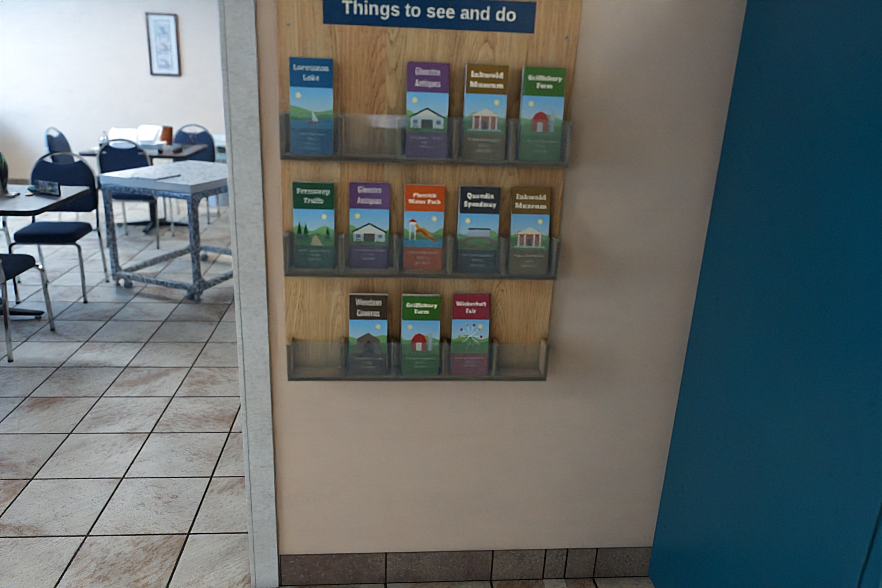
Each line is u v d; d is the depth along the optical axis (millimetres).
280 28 1538
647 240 1791
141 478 2551
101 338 3807
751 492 1504
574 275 1807
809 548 1303
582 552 2098
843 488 1211
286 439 1897
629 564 2128
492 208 1674
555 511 2049
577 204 1744
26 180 7957
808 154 1320
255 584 2034
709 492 1691
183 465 2644
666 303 1855
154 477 2564
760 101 1487
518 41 1588
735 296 1580
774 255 1428
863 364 1165
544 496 2029
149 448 2750
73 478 2537
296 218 1649
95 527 2275
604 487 2035
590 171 1719
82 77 7653
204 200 7712
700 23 1623
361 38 1559
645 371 1918
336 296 1756
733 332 1587
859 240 1178
